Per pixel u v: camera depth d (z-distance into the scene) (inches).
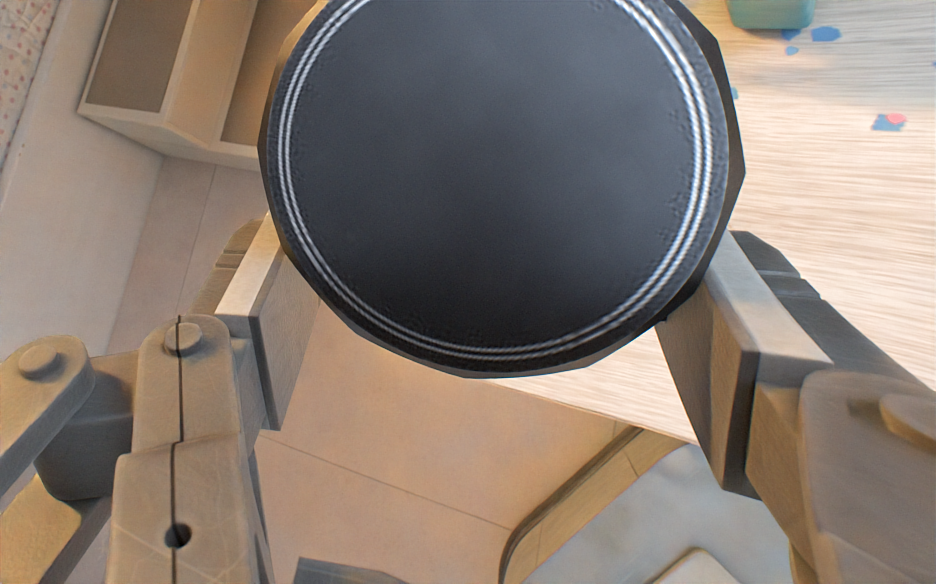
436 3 3.27
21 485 51.69
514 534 35.76
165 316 50.65
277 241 4.05
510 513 36.93
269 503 42.98
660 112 2.98
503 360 3.38
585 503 29.57
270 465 43.73
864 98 12.27
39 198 43.59
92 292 49.51
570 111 3.12
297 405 44.18
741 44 13.30
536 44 3.13
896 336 11.26
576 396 12.72
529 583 26.12
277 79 3.64
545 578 25.96
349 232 3.59
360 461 41.36
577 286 3.20
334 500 41.30
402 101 3.39
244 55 47.34
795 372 2.71
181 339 3.17
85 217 47.75
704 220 2.97
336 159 3.56
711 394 3.07
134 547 2.04
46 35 44.17
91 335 50.05
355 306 3.63
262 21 47.55
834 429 2.36
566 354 3.26
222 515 2.11
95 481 3.26
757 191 12.43
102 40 46.00
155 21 44.14
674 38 2.92
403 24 3.34
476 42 3.23
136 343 51.04
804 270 11.81
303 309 4.29
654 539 24.96
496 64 3.21
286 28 46.44
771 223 12.19
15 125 42.85
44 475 3.27
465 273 3.39
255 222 4.61
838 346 2.91
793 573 2.79
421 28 3.31
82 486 3.27
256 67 46.56
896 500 2.19
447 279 3.43
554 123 3.15
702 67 2.89
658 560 24.79
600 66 3.04
